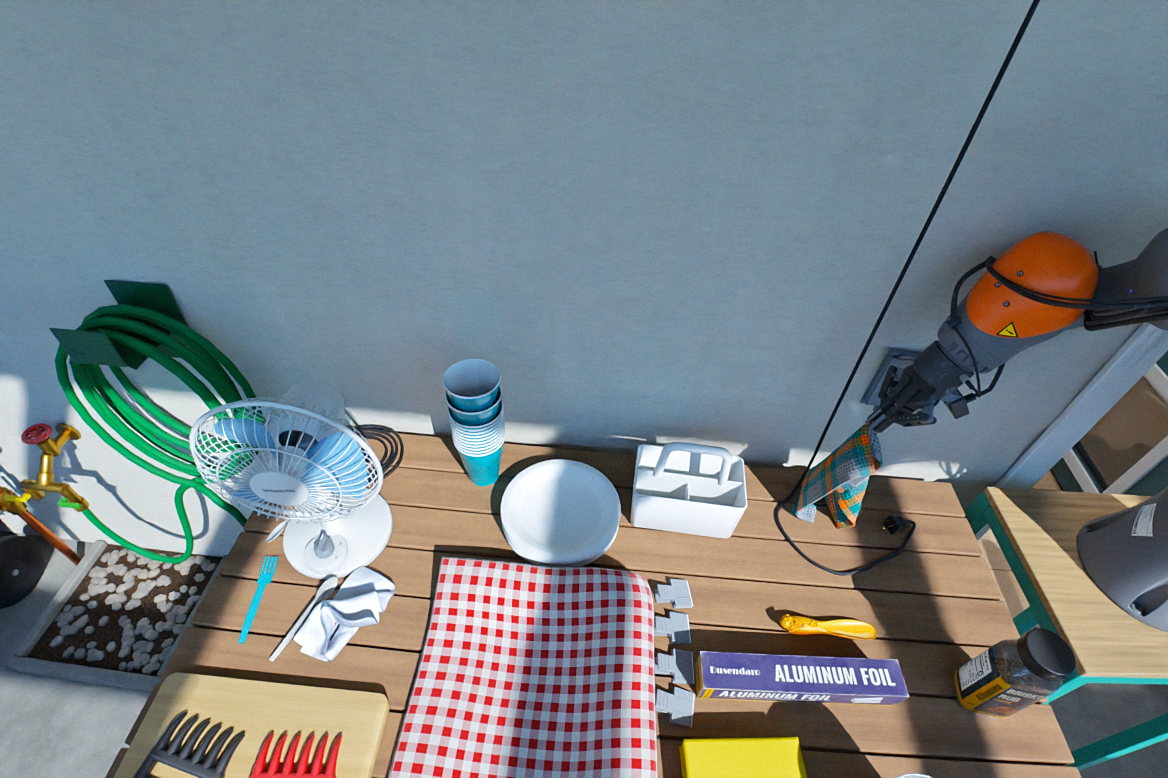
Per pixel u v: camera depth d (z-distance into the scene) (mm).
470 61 705
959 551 1063
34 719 1388
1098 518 1064
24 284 1016
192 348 1025
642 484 1053
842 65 681
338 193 843
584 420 1170
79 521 1655
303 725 773
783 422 1137
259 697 794
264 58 715
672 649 903
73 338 889
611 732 761
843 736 823
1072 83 672
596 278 924
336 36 694
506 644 880
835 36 661
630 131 759
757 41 670
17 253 959
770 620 947
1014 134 726
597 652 837
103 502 1557
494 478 1102
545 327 1008
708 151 770
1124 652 900
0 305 1053
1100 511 1107
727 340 1001
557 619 894
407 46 697
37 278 1005
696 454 1063
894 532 1073
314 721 778
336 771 737
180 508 1271
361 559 962
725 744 770
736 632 928
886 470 1212
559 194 824
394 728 797
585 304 959
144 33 700
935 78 682
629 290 935
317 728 772
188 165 826
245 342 1076
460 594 904
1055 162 745
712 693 825
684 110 737
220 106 767
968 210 798
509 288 948
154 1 675
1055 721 850
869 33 656
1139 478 1814
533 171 804
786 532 1073
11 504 1449
